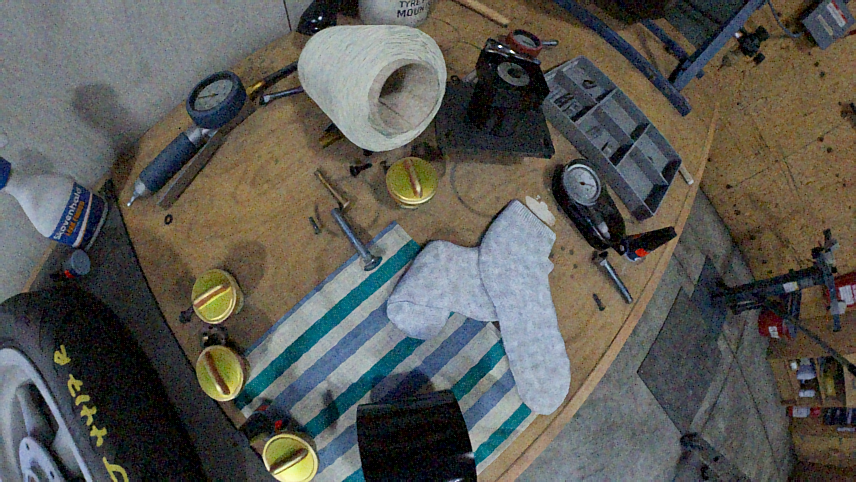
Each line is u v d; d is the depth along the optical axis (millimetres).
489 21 438
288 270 290
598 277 327
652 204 359
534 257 306
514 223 315
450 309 283
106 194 274
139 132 304
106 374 155
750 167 1150
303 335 273
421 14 389
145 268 266
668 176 380
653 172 365
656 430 1105
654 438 1092
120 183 287
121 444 128
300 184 316
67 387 117
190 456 195
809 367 987
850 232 590
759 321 1360
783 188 986
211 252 283
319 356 270
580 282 322
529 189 346
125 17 172
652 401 1147
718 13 546
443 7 436
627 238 339
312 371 265
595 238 320
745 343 1309
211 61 324
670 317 1273
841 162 536
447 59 394
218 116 276
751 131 1027
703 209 1535
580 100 395
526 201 341
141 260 268
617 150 384
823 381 795
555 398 274
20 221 177
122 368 177
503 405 275
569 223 341
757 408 1184
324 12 326
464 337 290
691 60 499
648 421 1116
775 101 789
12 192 118
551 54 432
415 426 191
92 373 142
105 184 277
